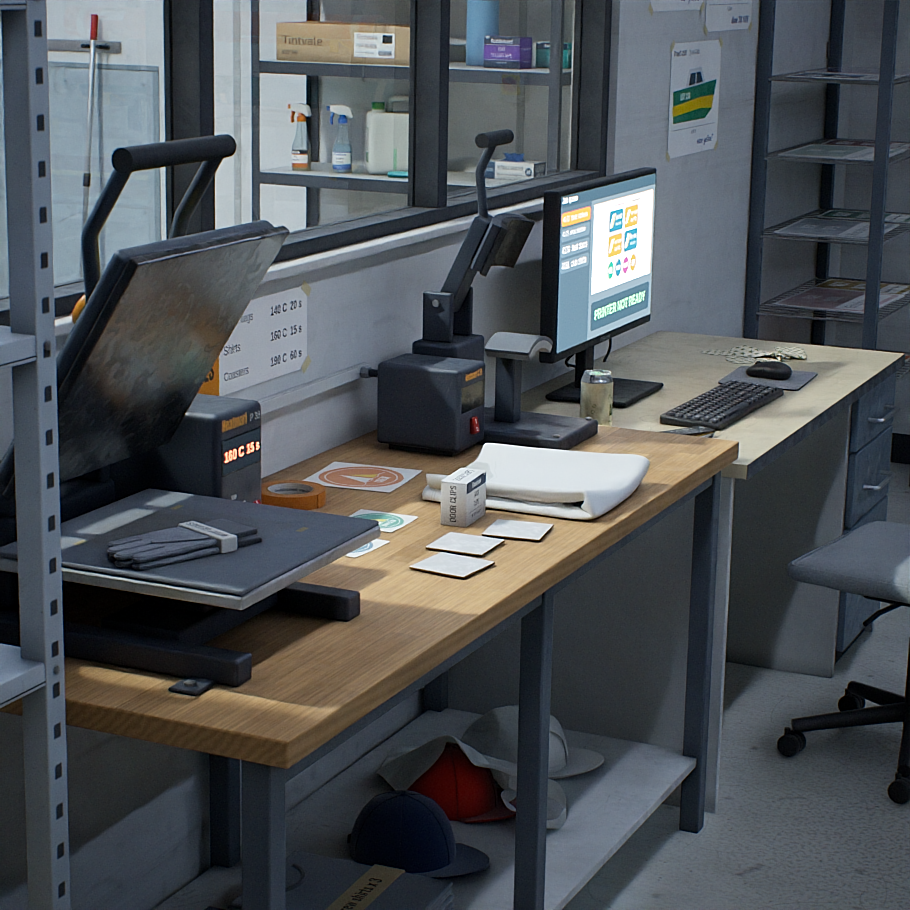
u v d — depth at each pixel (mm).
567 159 7598
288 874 3420
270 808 2476
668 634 4221
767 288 6458
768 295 6477
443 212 4273
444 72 4212
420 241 4085
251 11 7500
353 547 2813
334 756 4054
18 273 2288
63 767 2441
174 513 2896
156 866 3485
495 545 3240
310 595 2886
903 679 5086
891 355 5245
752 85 6068
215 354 2922
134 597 2964
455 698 4462
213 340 2880
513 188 4652
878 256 6040
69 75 8422
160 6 8182
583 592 4282
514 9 7565
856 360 5169
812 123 6716
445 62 4211
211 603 2570
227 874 3567
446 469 3739
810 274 6909
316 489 3486
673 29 5379
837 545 4542
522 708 3285
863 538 4611
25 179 2259
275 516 2891
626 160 5171
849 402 4783
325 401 3849
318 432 3838
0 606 2791
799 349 5289
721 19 5725
